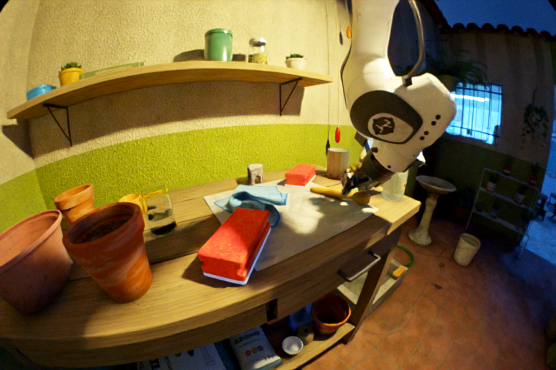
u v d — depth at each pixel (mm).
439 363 524
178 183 634
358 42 221
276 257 302
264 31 580
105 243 143
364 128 239
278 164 827
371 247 429
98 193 477
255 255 285
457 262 1199
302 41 670
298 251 314
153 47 419
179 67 368
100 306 166
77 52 269
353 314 726
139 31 367
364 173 381
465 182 1854
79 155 402
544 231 1054
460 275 1061
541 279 529
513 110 969
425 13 1103
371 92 202
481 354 426
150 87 471
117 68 295
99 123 414
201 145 634
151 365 423
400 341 740
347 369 661
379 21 174
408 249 1508
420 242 1525
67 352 116
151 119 512
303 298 346
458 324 691
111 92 380
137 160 529
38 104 182
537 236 1050
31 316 84
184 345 242
